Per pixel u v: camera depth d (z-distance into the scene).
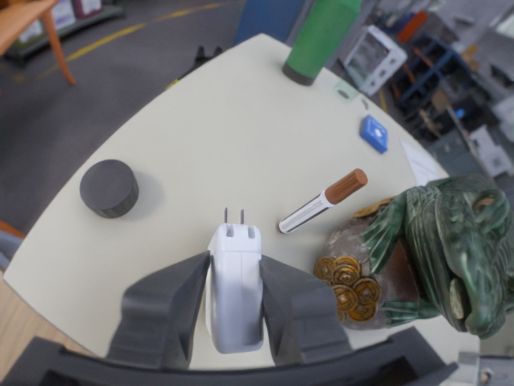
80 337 0.109
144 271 0.153
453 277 0.086
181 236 0.178
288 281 0.081
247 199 0.219
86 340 0.110
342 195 0.131
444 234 0.095
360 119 0.410
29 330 0.125
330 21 0.249
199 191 0.203
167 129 0.219
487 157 1.214
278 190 0.239
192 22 1.763
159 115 0.223
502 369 0.468
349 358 0.051
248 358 0.152
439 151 1.650
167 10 1.759
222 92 0.280
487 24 1.591
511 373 0.411
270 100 0.312
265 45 0.414
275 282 0.084
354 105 0.433
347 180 0.123
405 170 0.399
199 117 0.244
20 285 0.100
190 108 0.245
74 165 0.783
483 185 0.118
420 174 0.427
